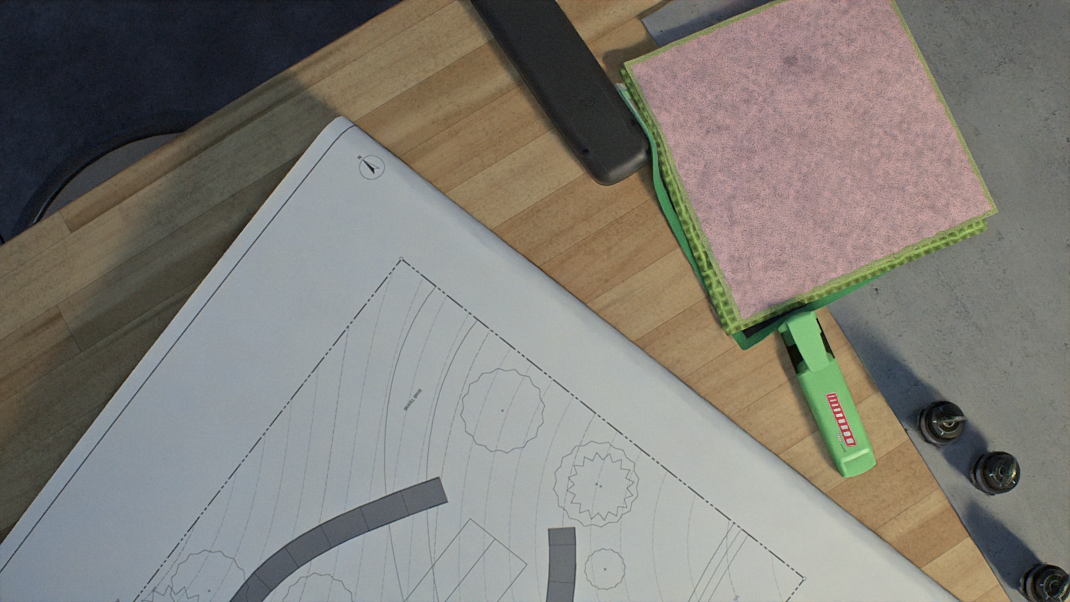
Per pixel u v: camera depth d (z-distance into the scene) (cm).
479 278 107.8
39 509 107.8
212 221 113.6
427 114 114.6
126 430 108.0
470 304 107.6
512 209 113.4
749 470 105.6
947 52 114.6
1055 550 108.6
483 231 109.2
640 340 111.8
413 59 115.3
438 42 115.5
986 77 114.2
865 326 111.4
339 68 115.3
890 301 111.6
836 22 114.2
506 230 113.2
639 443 106.1
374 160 109.5
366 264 108.4
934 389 110.6
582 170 113.8
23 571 107.4
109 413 108.3
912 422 110.2
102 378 111.9
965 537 109.2
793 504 105.2
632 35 115.4
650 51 115.2
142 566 106.9
